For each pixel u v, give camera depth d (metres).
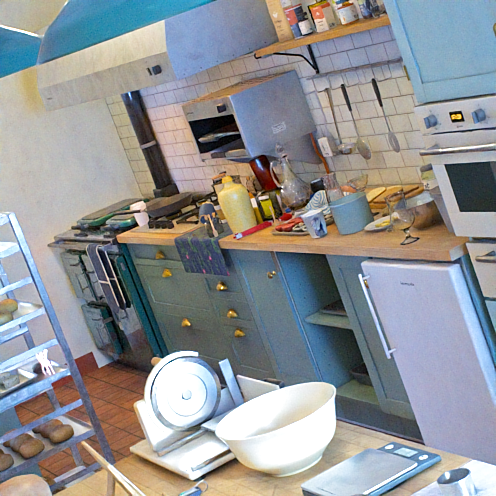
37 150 8.403
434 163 4.324
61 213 8.480
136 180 8.669
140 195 8.699
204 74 7.105
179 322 7.206
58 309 8.489
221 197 6.031
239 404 3.502
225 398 3.491
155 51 6.000
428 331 4.767
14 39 2.787
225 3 5.996
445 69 4.117
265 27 6.082
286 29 5.833
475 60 3.965
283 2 5.808
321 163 6.365
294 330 5.915
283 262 5.807
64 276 8.499
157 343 7.569
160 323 7.492
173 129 7.782
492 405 4.588
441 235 4.683
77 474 4.735
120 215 7.805
